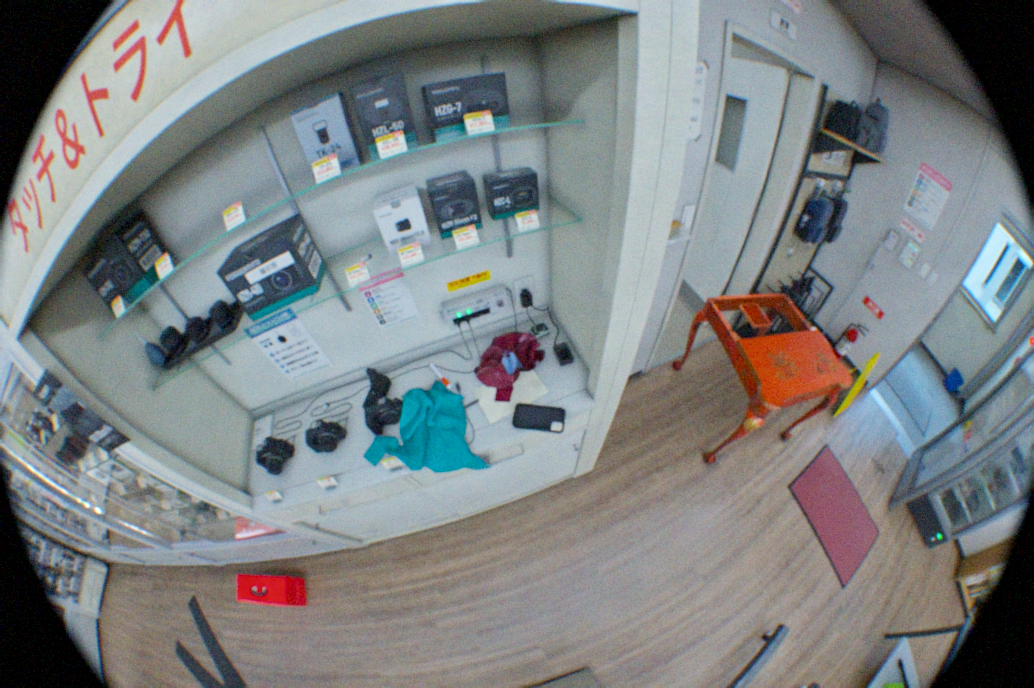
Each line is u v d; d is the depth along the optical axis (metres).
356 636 1.062
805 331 1.251
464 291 0.994
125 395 0.366
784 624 0.759
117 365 0.352
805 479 1.336
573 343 1.080
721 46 0.571
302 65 0.248
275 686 0.716
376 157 0.596
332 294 0.806
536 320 1.183
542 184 0.810
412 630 1.118
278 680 0.753
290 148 0.485
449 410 0.940
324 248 0.700
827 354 1.133
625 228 0.489
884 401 1.481
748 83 1.014
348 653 0.985
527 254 0.976
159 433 0.466
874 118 0.699
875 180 1.048
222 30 0.097
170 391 0.554
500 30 0.392
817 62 0.587
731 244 1.718
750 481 1.440
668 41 0.254
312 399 1.026
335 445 0.855
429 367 1.080
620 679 0.881
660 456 1.655
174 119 0.126
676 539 1.327
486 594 1.256
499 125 0.597
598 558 1.333
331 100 0.382
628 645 1.001
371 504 1.030
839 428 1.482
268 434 0.915
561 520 1.492
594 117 0.481
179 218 0.424
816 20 0.406
